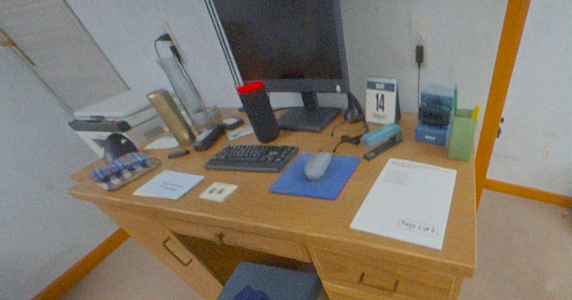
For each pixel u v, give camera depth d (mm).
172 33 756
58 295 1256
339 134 676
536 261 1390
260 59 616
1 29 881
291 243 494
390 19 615
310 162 499
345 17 634
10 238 1056
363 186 504
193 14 701
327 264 517
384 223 429
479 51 618
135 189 549
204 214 470
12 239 1063
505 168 1668
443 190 491
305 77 622
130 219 631
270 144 660
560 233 1543
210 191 513
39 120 1091
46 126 1119
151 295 1265
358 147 619
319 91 641
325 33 534
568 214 1670
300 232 426
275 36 565
